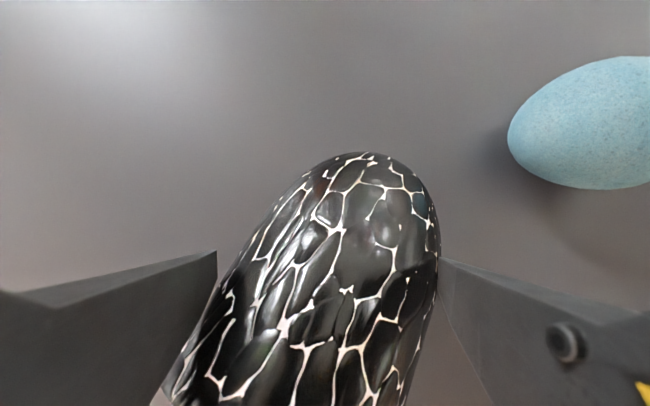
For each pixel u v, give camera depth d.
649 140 0.123
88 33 0.179
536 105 0.142
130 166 0.165
